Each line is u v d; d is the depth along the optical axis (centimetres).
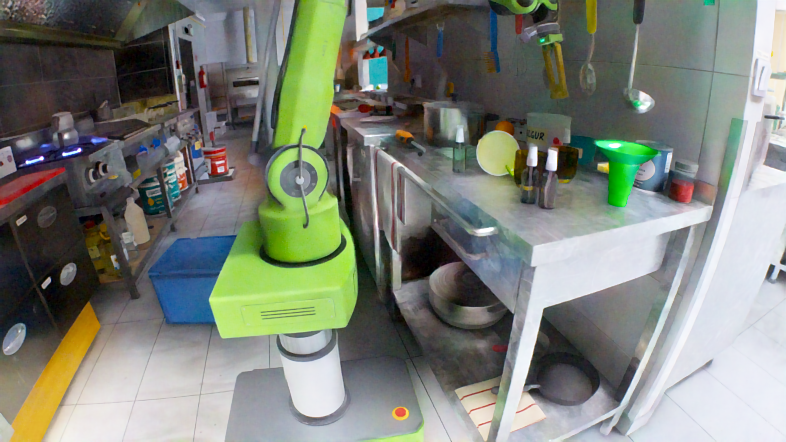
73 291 139.7
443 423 120.7
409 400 104.0
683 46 72.1
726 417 100.5
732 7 56.4
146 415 118.4
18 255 104.1
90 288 155.6
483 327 141.0
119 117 296.3
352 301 75.1
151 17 314.7
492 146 93.2
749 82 57.7
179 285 163.9
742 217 79.5
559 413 100.6
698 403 110.0
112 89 318.4
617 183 69.9
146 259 216.3
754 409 99.5
